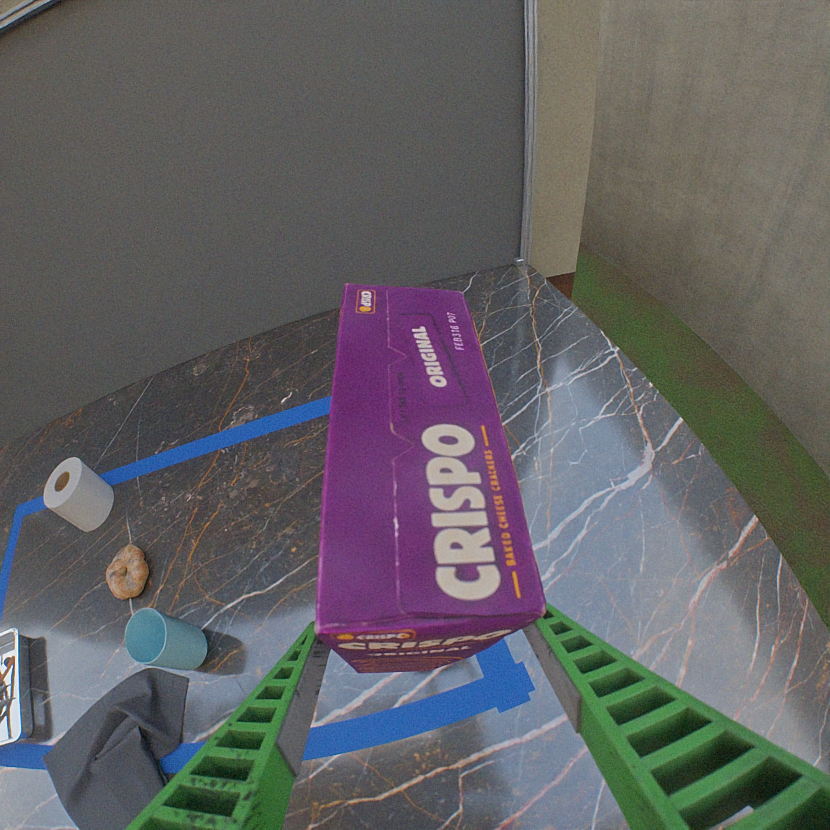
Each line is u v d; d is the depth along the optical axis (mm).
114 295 619
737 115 1052
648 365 1779
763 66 803
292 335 808
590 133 734
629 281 2299
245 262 696
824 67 588
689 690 305
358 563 93
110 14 272
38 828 188
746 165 1147
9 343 556
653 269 2078
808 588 917
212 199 577
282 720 70
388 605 86
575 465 535
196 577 470
